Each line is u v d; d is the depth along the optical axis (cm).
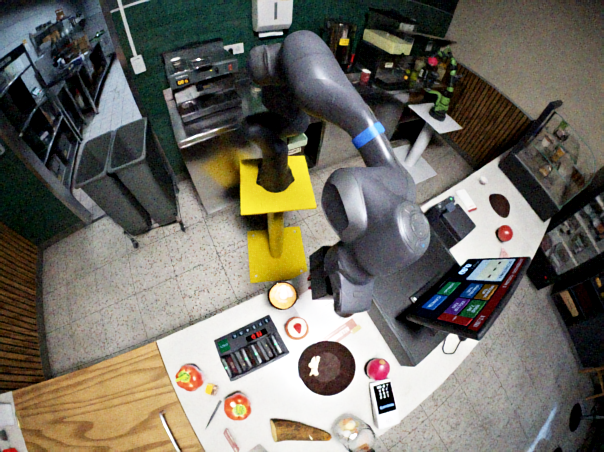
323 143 191.2
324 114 39.6
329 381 63.5
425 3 157.2
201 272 174.8
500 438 100.9
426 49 216.9
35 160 113.2
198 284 169.6
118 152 131.8
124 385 55.7
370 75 180.4
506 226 90.2
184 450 47.6
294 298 64.8
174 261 177.4
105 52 363.5
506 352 144.0
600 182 90.8
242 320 72.6
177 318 154.5
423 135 211.6
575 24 64.6
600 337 95.2
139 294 160.0
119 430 46.6
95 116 287.9
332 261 37.2
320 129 181.1
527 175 106.6
